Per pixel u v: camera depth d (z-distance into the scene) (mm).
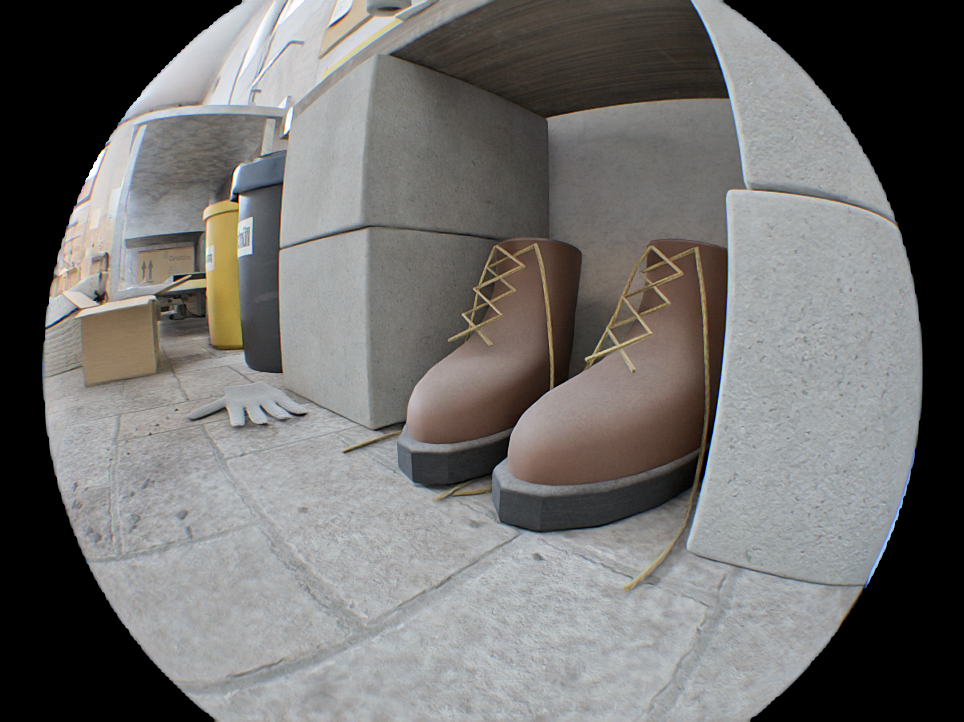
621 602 171
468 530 241
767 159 142
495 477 259
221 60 2889
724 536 185
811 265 139
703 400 275
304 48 1155
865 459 123
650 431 246
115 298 884
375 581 188
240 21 2133
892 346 108
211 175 1669
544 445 238
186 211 1690
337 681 119
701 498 196
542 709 111
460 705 114
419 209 402
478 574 199
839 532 132
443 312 455
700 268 281
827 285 134
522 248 404
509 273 381
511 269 413
